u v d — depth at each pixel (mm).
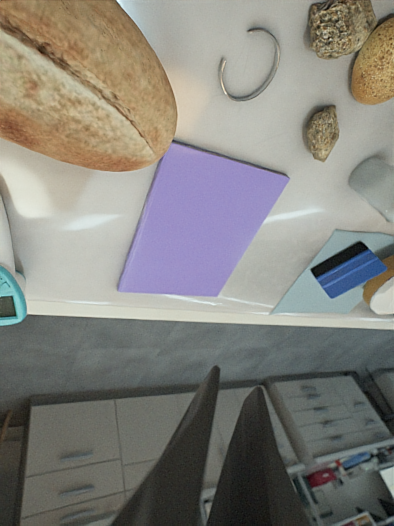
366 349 3727
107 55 201
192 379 2904
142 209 377
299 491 2950
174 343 2366
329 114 336
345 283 520
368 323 825
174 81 290
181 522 79
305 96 337
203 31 270
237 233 438
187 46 274
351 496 3401
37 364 2058
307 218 473
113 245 403
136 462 2230
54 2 179
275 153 376
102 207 360
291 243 503
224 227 423
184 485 86
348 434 3201
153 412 2559
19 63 188
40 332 1848
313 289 621
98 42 196
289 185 417
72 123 220
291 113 346
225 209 401
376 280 561
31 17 175
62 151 241
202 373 2875
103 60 200
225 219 413
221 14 266
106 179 338
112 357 2257
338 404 3469
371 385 4169
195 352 2559
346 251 547
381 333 3496
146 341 2238
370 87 322
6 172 303
